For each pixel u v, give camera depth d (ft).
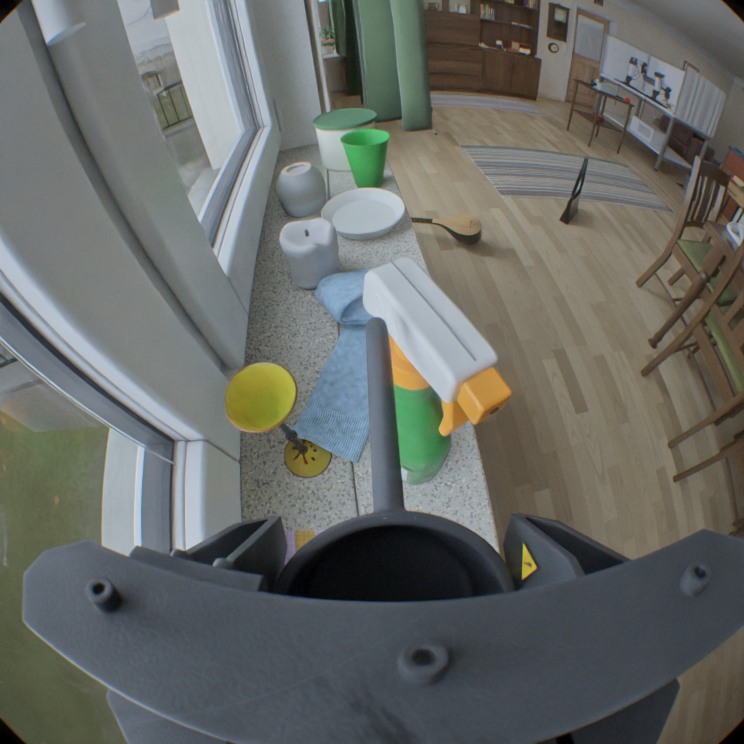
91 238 0.393
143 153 0.512
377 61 1.859
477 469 1.061
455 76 10.262
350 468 1.097
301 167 1.651
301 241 1.336
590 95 11.247
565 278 5.109
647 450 3.556
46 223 0.277
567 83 10.702
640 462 3.495
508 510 3.471
